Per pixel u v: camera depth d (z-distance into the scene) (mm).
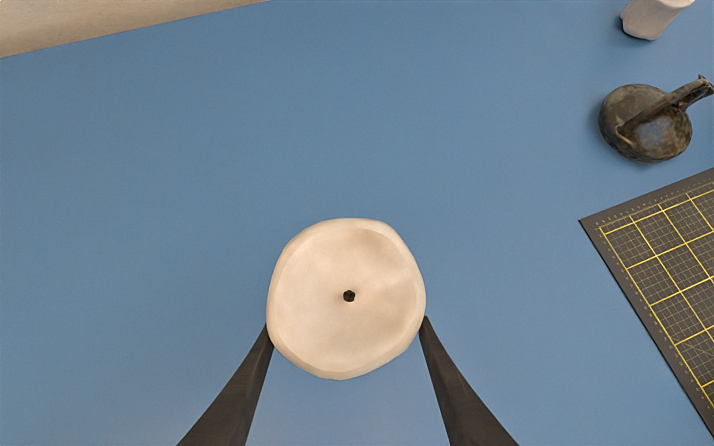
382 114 552
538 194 523
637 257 496
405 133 543
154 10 605
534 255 491
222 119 531
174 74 553
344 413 411
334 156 522
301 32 597
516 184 526
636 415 431
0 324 420
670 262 497
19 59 544
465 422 120
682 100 541
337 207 496
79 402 398
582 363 447
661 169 551
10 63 540
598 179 538
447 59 597
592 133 566
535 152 547
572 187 530
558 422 423
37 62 544
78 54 554
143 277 448
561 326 461
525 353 447
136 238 464
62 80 536
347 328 167
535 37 627
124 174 492
